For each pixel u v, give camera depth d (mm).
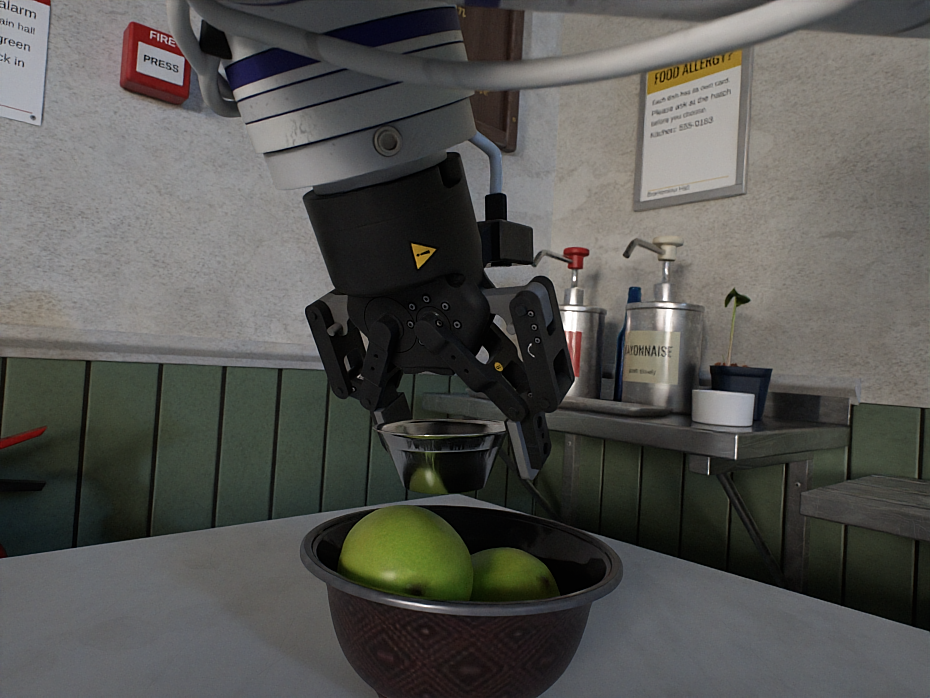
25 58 838
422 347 308
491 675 269
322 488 1147
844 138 1073
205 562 497
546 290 277
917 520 647
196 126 990
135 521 938
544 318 274
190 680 322
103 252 908
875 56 1045
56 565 471
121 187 921
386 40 221
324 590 454
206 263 1005
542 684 286
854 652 405
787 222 1135
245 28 192
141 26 894
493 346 316
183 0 206
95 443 901
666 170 1316
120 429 922
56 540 871
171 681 320
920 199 984
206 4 195
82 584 438
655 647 394
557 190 1558
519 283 1491
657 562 570
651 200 1336
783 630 433
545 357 274
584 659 372
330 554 339
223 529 589
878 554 991
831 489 750
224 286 1025
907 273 991
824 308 1079
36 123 848
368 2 216
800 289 1111
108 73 907
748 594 501
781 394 1108
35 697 298
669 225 1316
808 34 1128
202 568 483
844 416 1031
